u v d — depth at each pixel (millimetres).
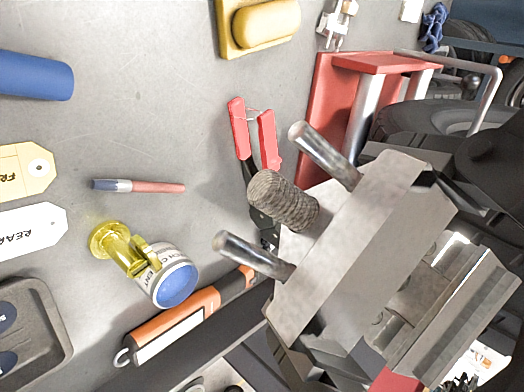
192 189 500
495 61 1714
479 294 123
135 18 338
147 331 531
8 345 392
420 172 75
